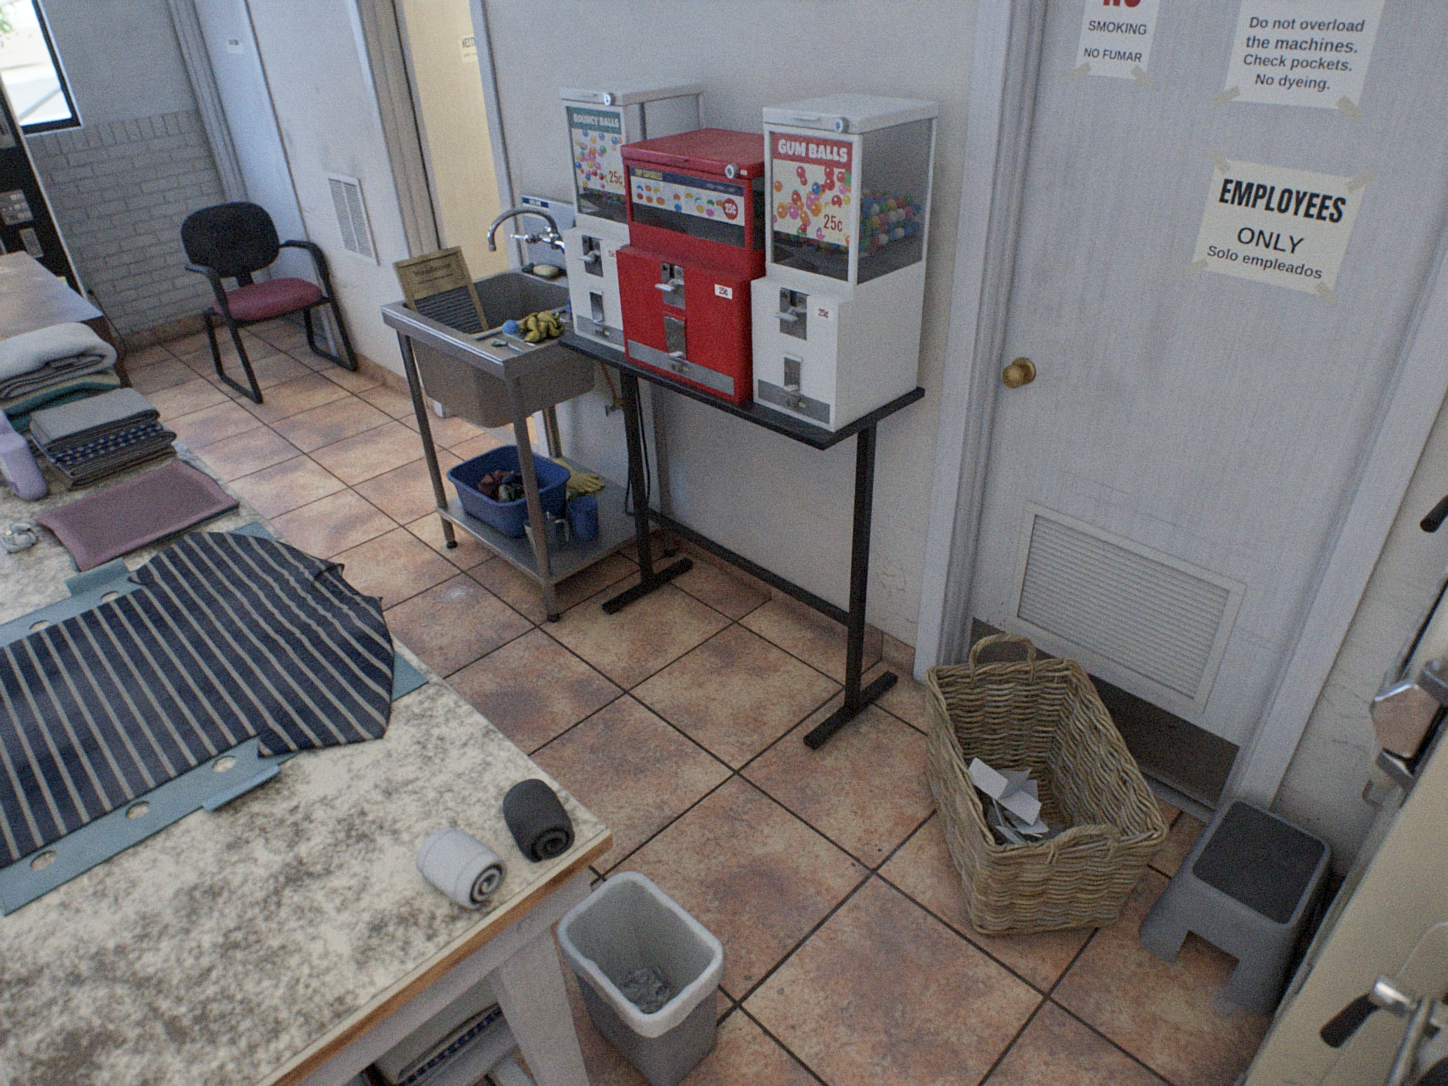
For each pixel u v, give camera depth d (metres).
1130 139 1.705
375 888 1.071
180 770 1.227
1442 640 0.962
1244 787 1.993
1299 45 1.450
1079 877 1.834
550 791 1.130
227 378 4.703
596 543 2.988
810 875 2.097
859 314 1.836
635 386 2.652
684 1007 1.540
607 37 2.474
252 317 4.298
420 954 0.997
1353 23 1.386
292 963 0.990
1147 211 1.738
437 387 2.878
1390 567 1.608
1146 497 1.989
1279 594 1.860
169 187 5.016
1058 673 2.181
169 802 1.184
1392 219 1.459
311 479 3.786
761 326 1.952
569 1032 1.343
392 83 3.486
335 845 1.125
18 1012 0.943
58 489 1.936
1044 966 1.884
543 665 2.749
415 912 1.042
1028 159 1.864
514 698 2.631
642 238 2.133
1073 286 1.910
